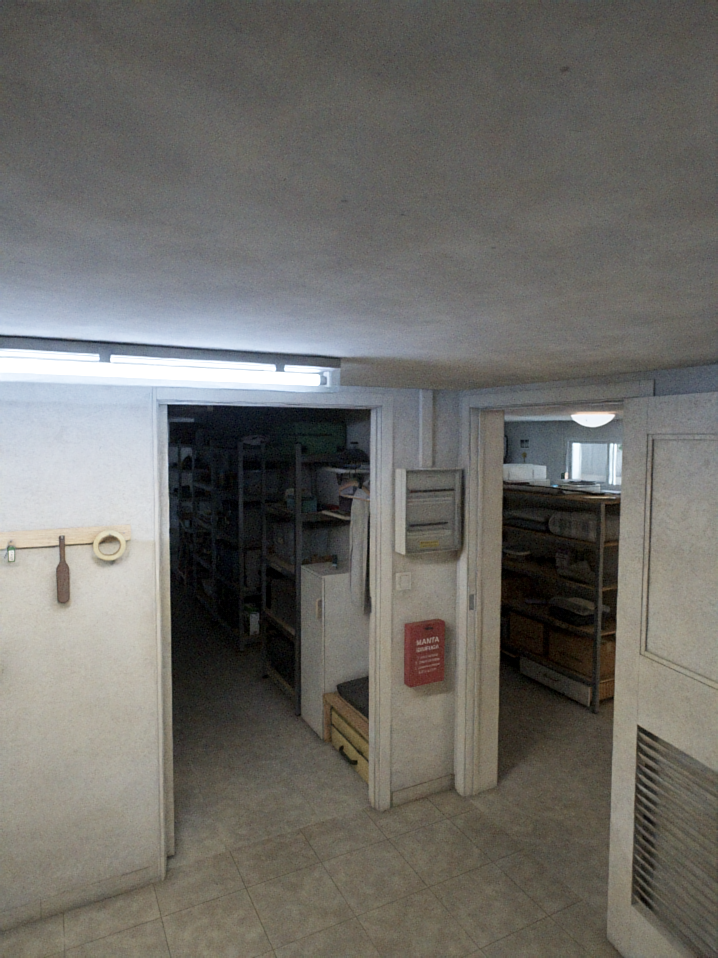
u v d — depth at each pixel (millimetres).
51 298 989
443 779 3118
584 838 2763
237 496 5061
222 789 3132
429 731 3071
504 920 2294
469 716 3055
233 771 3300
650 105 404
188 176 518
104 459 2303
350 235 670
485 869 2563
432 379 2413
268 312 1096
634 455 2038
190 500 7399
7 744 2210
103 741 2361
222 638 5444
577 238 677
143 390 2352
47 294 961
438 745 3102
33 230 657
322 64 360
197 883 2477
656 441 1963
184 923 2274
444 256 747
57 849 2308
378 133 443
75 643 2294
